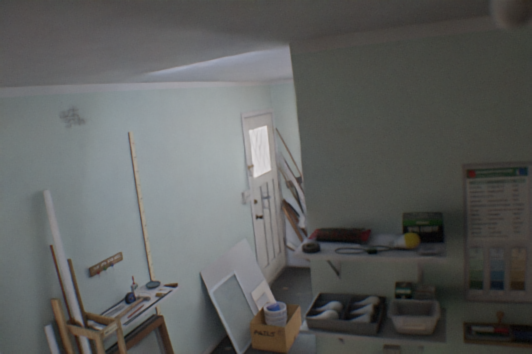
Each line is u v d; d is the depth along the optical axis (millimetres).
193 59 1976
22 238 2117
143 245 3010
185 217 3515
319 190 1759
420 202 1592
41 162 2263
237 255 4232
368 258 1445
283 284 5020
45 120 2301
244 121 4635
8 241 2039
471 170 1480
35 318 2139
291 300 4587
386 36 1558
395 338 1446
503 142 1435
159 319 2960
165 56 1739
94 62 1634
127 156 2916
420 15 1308
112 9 851
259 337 3680
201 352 3591
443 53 1480
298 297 4639
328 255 1507
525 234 1430
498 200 1457
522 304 1473
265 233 5013
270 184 5247
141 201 3004
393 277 1676
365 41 1593
